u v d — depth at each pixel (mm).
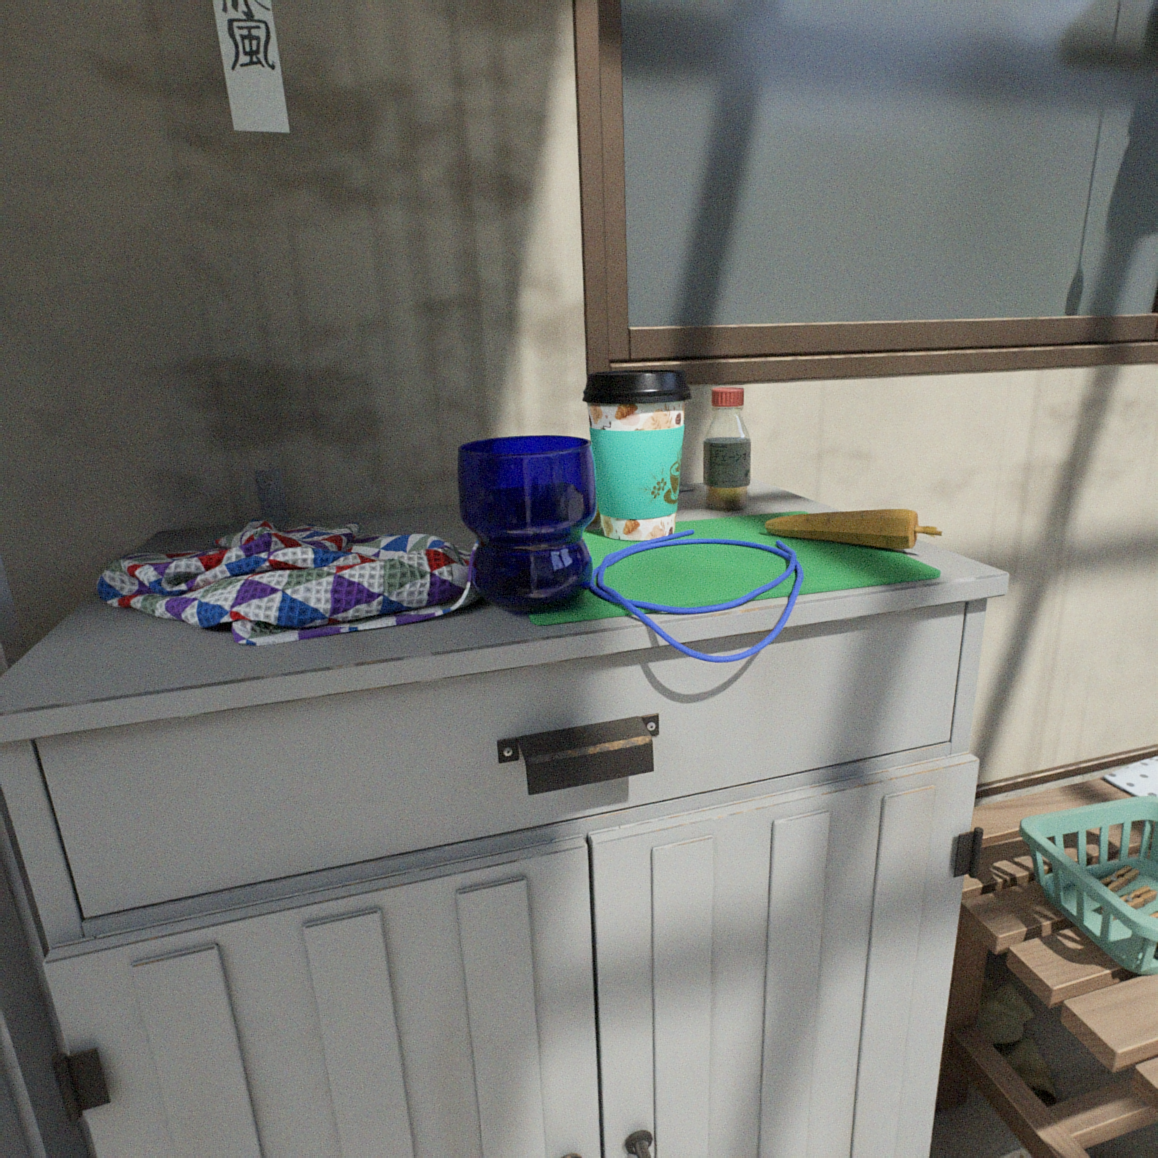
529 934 504
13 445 699
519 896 493
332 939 463
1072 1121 882
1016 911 805
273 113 634
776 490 838
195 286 705
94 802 419
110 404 712
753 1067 607
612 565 576
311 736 443
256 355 735
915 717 573
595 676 485
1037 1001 1194
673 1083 580
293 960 464
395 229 739
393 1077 504
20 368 685
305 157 702
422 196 738
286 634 465
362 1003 481
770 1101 617
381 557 610
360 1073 496
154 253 689
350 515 781
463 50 714
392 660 433
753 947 570
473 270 769
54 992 427
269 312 728
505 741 478
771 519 697
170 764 425
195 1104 467
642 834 512
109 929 441
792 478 938
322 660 432
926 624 551
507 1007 515
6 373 683
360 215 727
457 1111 532
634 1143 581
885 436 960
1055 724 1192
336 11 678
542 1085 548
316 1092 495
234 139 683
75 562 739
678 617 480
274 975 463
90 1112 453
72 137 651
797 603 500
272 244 713
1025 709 1164
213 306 713
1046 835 825
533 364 812
